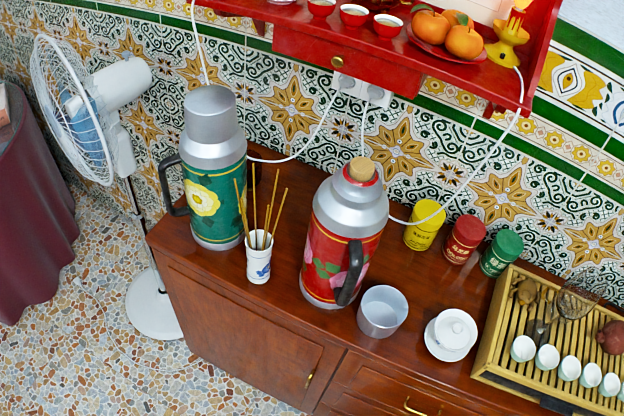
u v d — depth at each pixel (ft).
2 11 4.379
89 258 6.051
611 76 2.035
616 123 2.212
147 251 4.732
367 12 2.043
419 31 1.954
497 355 2.562
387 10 2.237
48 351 4.995
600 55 1.993
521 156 2.788
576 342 2.850
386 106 2.921
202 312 3.691
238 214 2.973
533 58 2.014
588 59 2.057
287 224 3.394
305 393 4.057
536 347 2.609
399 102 2.995
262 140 3.938
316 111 3.412
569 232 2.987
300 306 2.950
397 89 2.178
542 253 3.273
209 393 5.021
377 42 2.026
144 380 5.001
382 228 2.355
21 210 4.567
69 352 5.052
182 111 4.165
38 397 4.540
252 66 3.370
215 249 3.159
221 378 5.173
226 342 3.989
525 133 2.651
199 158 2.465
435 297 3.090
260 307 3.042
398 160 3.374
